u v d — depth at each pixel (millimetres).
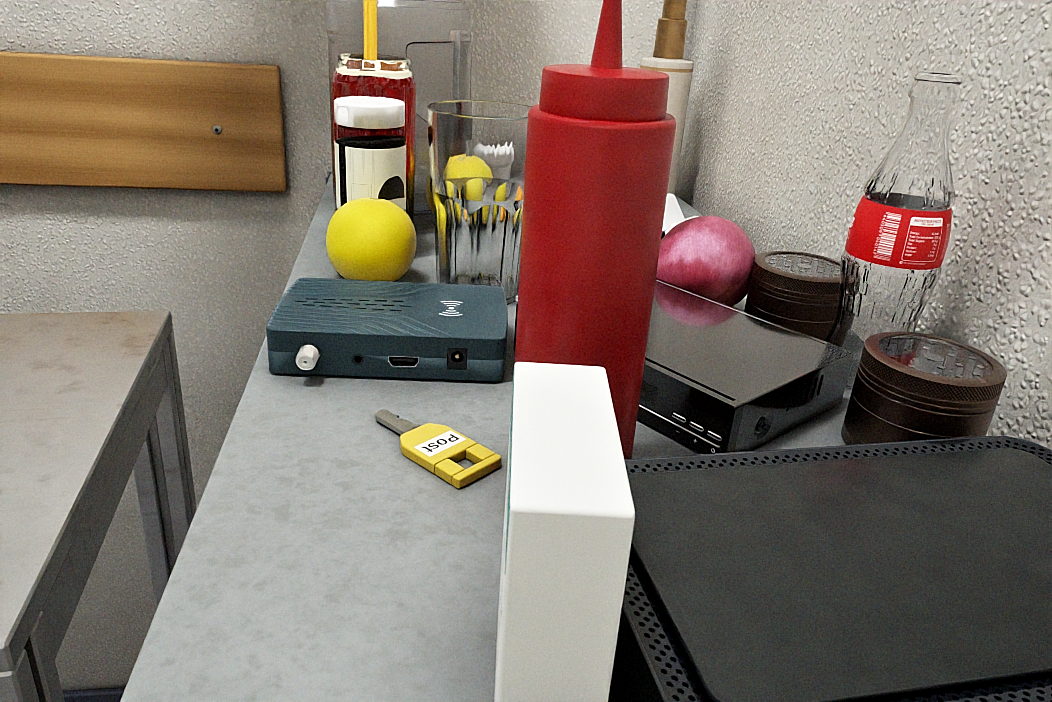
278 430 381
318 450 367
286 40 868
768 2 728
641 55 924
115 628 1166
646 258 295
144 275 955
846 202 598
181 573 287
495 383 441
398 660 256
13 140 856
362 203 546
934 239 418
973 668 223
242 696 239
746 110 774
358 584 287
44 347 602
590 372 235
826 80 627
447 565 299
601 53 279
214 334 997
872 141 565
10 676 346
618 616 184
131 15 838
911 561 264
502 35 895
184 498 718
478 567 299
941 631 235
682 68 812
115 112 858
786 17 693
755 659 221
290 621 268
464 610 278
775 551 265
